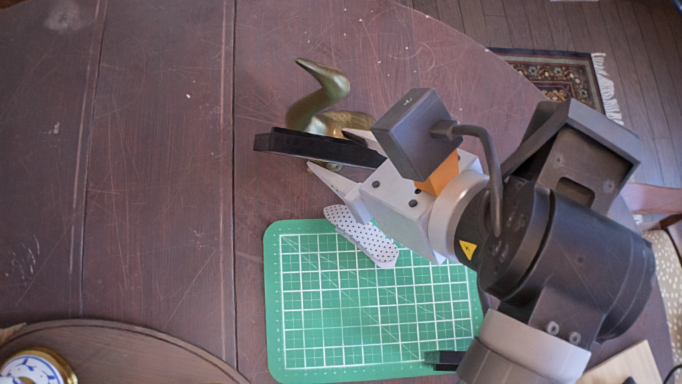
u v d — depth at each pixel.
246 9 0.830
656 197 0.944
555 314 0.229
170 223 0.731
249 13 0.829
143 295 0.702
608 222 0.238
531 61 1.739
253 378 0.687
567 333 0.228
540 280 0.229
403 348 0.711
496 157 0.277
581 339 0.228
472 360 0.246
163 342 0.675
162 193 0.741
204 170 0.755
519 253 0.230
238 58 0.806
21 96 0.760
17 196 0.720
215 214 0.740
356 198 0.405
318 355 0.700
